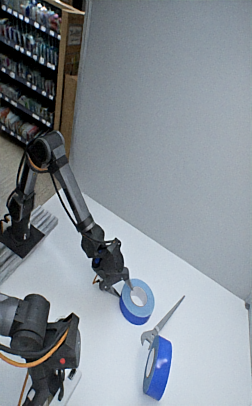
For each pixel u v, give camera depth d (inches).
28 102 112.83
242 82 32.86
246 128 34.76
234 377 35.03
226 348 37.84
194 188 41.65
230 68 32.83
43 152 27.09
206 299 43.32
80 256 41.12
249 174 36.97
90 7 37.24
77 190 29.46
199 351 36.09
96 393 28.40
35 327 16.17
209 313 41.42
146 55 36.75
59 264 38.76
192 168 40.45
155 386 26.93
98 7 37.03
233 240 42.22
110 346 32.58
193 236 45.35
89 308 35.32
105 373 30.14
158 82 37.52
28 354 16.00
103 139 45.62
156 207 46.38
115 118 42.94
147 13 34.54
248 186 37.70
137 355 32.88
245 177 37.38
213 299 43.83
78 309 34.69
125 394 29.26
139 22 35.42
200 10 31.80
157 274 43.74
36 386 19.44
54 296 34.87
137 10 34.93
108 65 39.82
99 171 48.86
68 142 111.56
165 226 47.16
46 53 99.51
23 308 16.64
